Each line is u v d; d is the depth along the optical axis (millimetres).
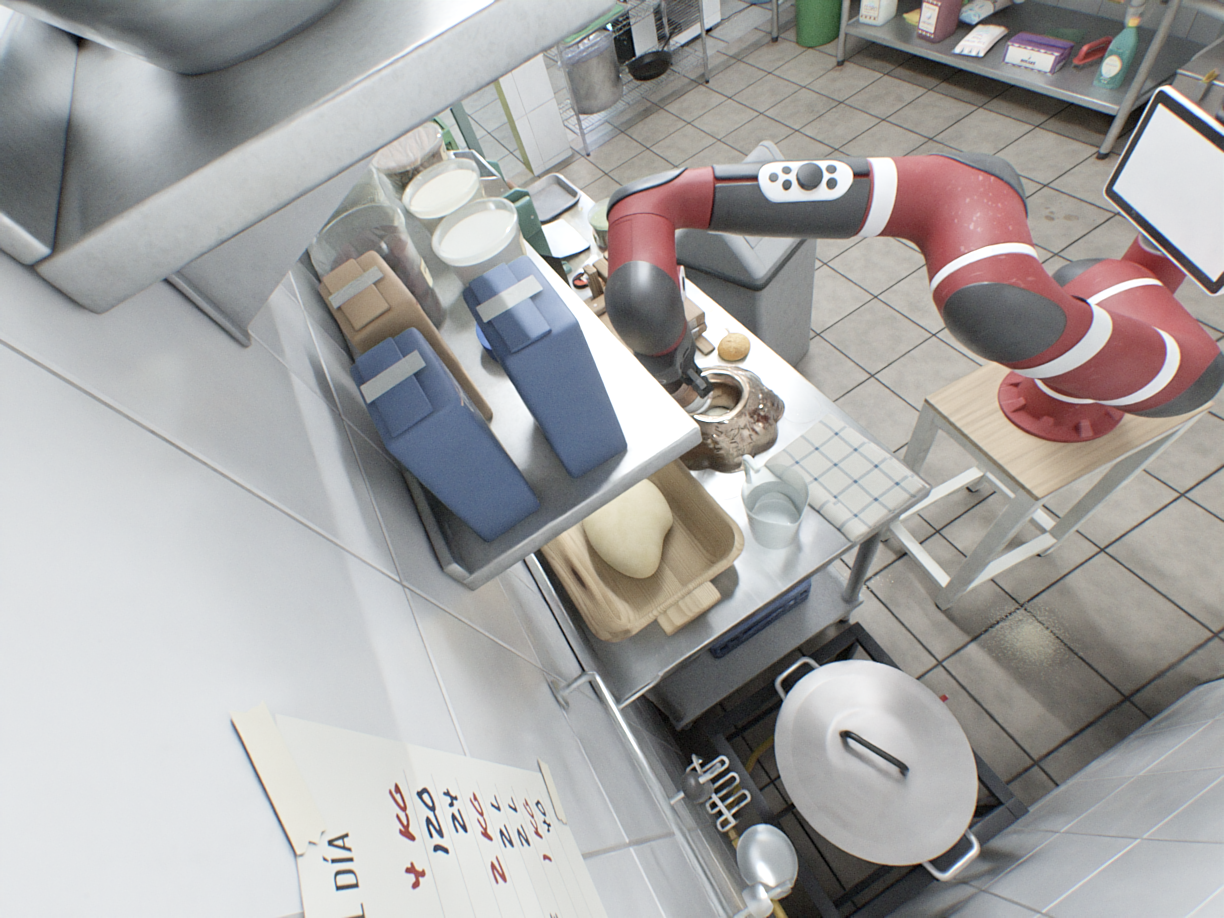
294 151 243
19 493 168
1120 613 1569
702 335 1317
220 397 322
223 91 277
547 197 1801
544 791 417
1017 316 610
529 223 1418
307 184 254
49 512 173
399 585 404
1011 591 1668
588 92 3299
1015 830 1320
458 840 270
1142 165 816
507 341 422
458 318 748
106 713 152
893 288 2343
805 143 2976
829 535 1013
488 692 440
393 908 204
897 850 883
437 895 231
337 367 621
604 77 3252
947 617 1679
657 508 1052
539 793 405
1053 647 1570
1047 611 1618
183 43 272
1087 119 2517
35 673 142
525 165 3596
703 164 3126
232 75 286
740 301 1822
